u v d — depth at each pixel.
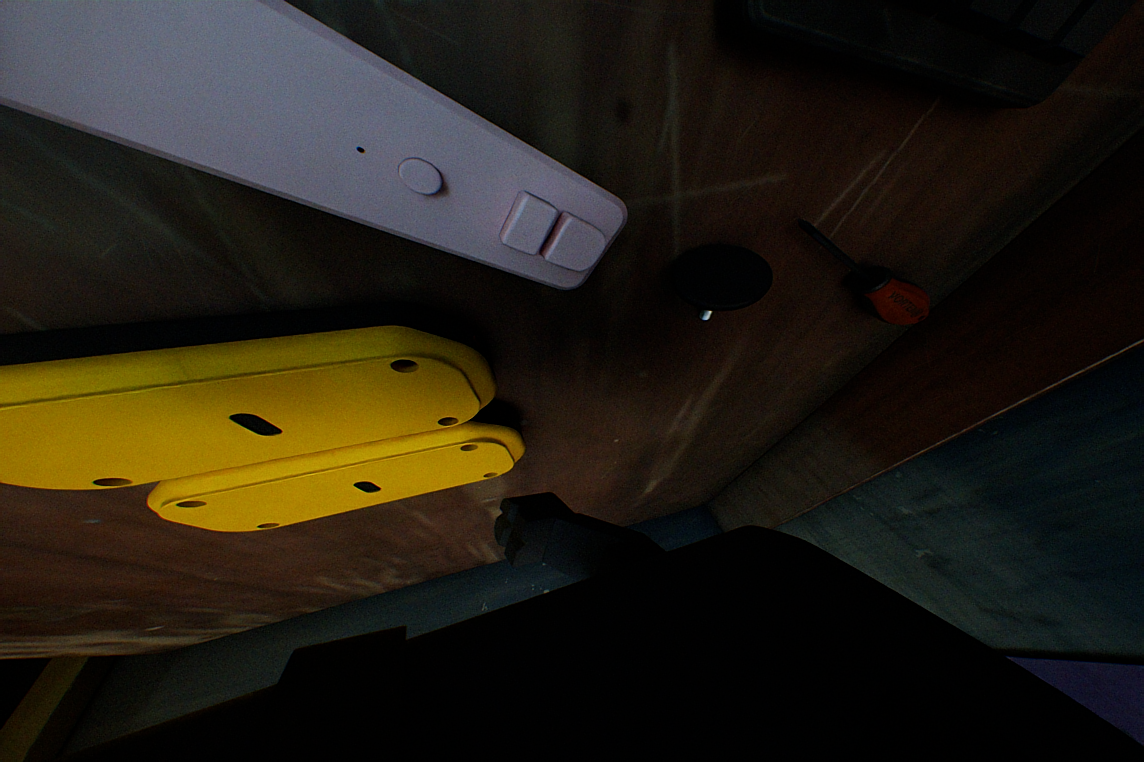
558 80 0.081
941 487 0.274
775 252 0.148
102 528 0.163
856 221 0.148
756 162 0.112
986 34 0.088
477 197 0.074
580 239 0.083
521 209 0.073
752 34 0.077
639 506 0.454
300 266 0.097
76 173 0.070
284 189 0.063
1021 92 0.106
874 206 0.144
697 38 0.082
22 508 0.138
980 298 0.215
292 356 0.091
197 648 0.357
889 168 0.131
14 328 0.088
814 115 0.106
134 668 0.339
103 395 0.081
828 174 0.124
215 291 0.095
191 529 0.185
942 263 0.196
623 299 0.144
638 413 0.234
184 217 0.081
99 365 0.081
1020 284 0.198
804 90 0.099
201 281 0.092
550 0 0.070
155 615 0.265
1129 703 0.202
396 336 0.098
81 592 0.204
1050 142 0.145
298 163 0.061
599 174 0.101
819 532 0.397
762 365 0.231
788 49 0.084
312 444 0.117
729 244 0.137
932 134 0.124
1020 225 0.188
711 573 0.066
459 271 0.112
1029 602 0.237
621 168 0.101
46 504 0.140
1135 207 0.159
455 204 0.074
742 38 0.080
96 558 0.181
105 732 0.305
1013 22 0.084
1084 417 0.200
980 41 0.090
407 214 0.072
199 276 0.091
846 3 0.075
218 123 0.054
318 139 0.059
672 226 0.123
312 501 0.146
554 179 0.075
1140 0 0.107
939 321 0.236
